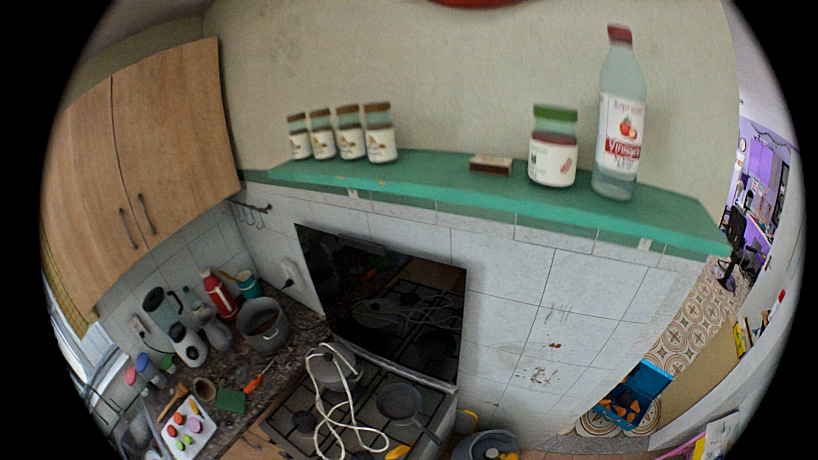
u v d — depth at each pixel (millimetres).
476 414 946
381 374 846
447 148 445
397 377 834
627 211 235
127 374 355
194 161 616
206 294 943
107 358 299
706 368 571
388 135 381
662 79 211
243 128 702
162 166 501
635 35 200
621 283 392
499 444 761
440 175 345
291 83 523
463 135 421
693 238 177
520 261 480
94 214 252
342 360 754
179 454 269
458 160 396
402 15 346
